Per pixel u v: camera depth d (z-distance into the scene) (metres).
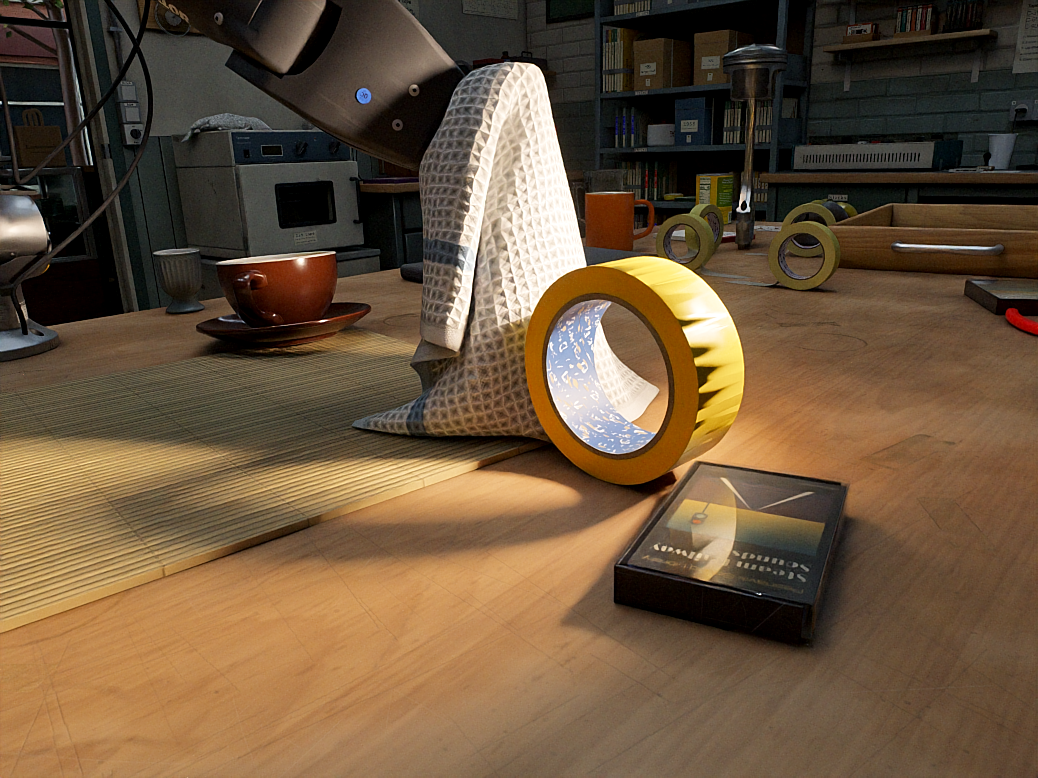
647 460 0.370
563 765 0.213
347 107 0.432
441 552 0.329
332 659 0.261
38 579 0.308
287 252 2.837
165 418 0.496
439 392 0.433
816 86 3.353
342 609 0.289
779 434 0.450
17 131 3.918
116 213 2.846
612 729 0.226
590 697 0.239
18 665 0.263
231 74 3.088
